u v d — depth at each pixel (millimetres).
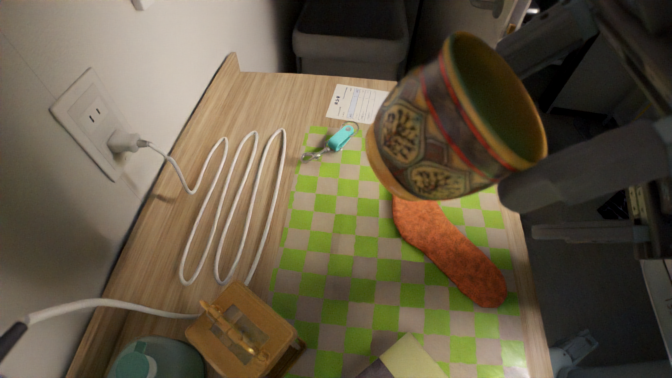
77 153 285
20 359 228
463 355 324
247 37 727
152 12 371
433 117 148
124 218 369
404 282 379
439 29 1129
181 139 465
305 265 395
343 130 512
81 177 294
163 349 273
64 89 260
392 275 385
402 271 387
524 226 1390
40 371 248
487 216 434
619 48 139
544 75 2165
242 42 701
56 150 260
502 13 597
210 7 523
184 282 374
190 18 465
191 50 485
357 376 300
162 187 415
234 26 641
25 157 229
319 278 385
